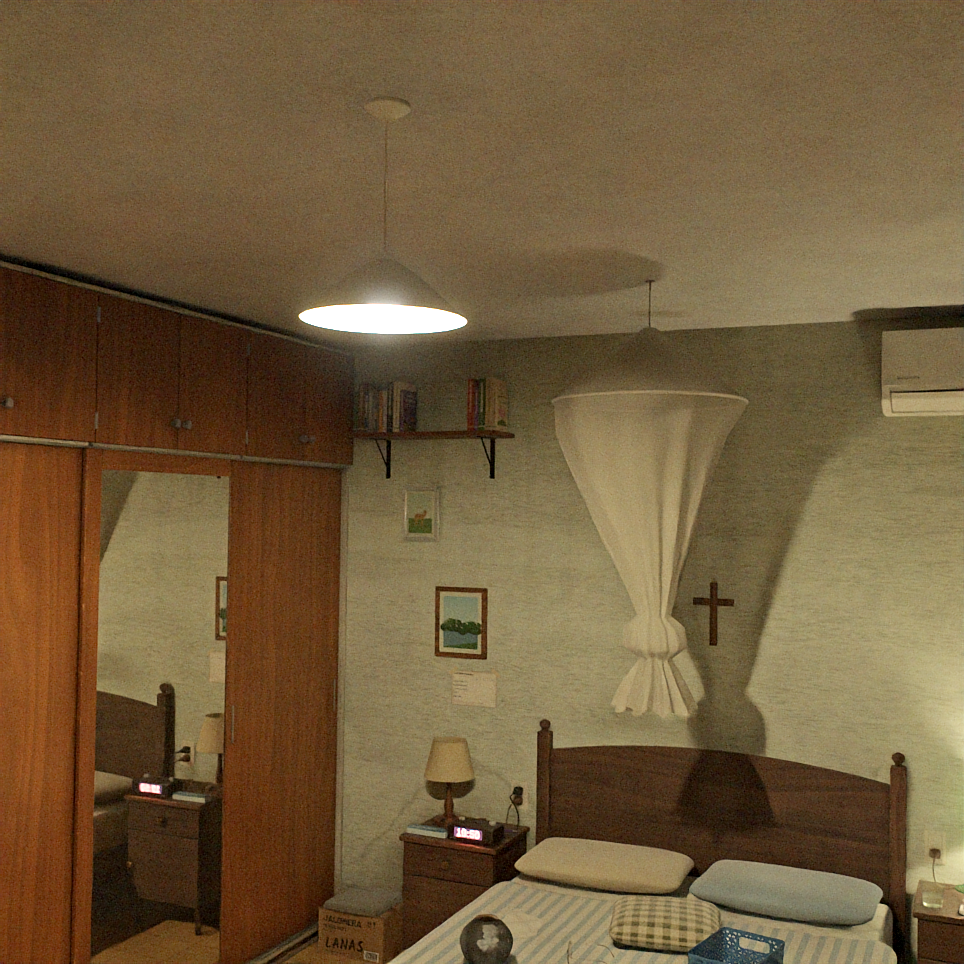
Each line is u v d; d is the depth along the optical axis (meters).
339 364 4.939
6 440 3.289
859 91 1.944
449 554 4.846
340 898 4.788
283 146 2.285
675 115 2.074
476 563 4.793
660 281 3.547
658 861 4.087
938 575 4.049
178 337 3.957
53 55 1.841
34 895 3.425
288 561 4.664
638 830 4.419
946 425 4.054
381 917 4.657
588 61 1.833
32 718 3.416
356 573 5.030
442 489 4.869
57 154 2.359
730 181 2.478
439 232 2.968
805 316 4.125
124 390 3.710
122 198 2.687
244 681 4.390
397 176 2.478
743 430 4.349
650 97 1.987
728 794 4.281
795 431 4.269
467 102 2.024
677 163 2.357
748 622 4.319
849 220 2.787
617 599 4.534
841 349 4.210
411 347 4.952
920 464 4.085
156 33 1.750
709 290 3.677
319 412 4.792
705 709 4.376
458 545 4.830
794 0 1.606
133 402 3.749
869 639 4.138
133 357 3.749
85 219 2.888
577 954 3.505
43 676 3.455
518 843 4.563
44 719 3.459
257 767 4.470
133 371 3.749
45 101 2.051
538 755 4.587
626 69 1.864
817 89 1.938
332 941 4.735
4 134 2.237
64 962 3.537
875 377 4.158
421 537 4.877
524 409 4.724
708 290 3.677
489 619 4.760
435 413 4.894
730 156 2.306
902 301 3.814
